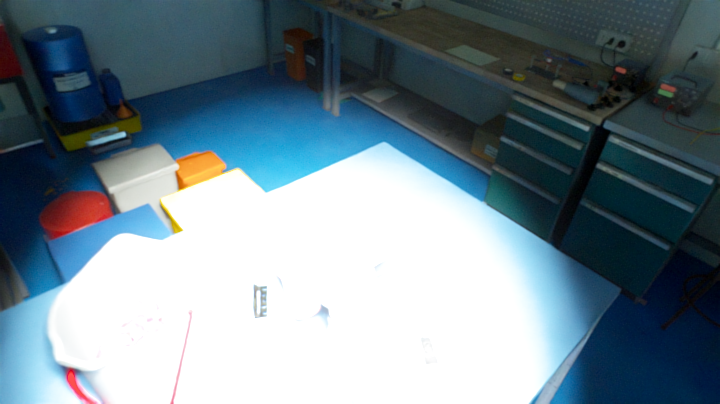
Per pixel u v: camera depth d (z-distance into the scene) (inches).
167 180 91.29
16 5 125.95
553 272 59.76
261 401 43.76
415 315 52.94
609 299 56.56
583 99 90.18
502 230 65.98
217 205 76.23
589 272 60.13
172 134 142.41
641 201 87.74
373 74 171.16
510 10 120.90
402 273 58.13
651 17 96.87
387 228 31.83
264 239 61.71
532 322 53.07
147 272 47.78
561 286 57.86
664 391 81.34
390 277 57.46
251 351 48.01
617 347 88.27
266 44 177.01
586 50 112.30
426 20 130.81
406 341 50.05
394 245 32.59
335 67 147.96
